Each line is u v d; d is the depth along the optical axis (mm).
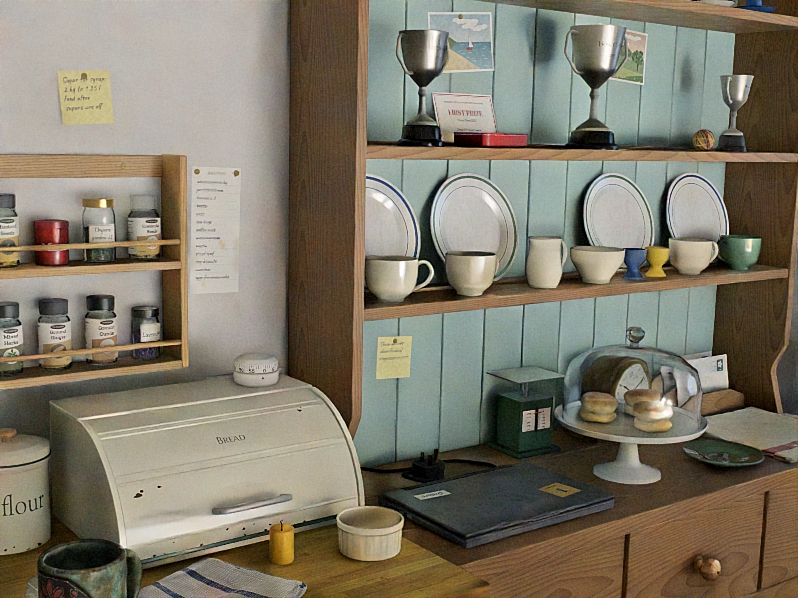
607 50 1868
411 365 1919
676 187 2276
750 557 1933
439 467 1822
